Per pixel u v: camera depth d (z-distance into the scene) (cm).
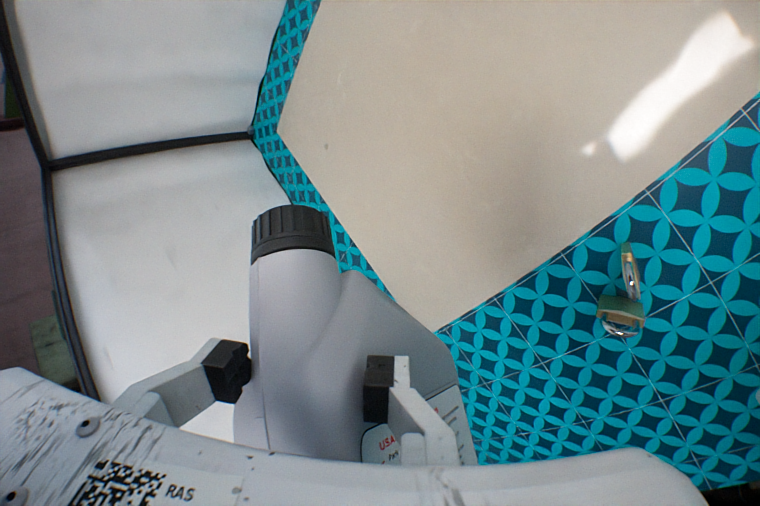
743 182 19.5
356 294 12.5
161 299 50.1
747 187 19.3
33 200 199.4
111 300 44.7
